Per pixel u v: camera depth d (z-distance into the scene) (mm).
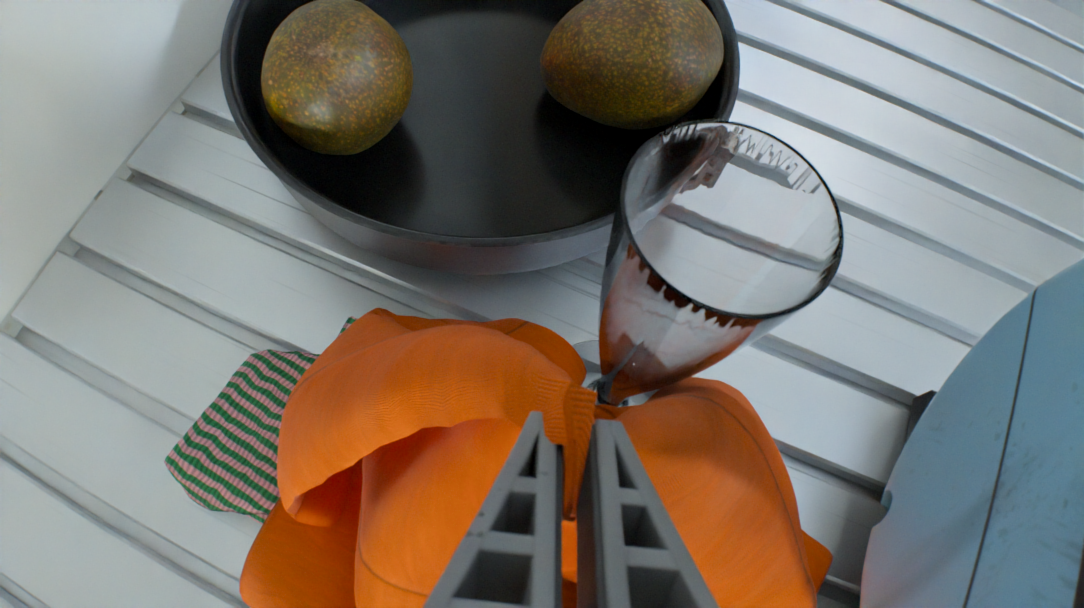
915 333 316
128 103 314
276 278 306
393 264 313
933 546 97
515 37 372
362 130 282
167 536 253
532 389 104
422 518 155
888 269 331
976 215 352
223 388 275
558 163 336
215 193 323
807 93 380
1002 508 85
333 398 172
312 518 233
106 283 298
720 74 311
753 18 405
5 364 277
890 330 316
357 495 248
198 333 291
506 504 84
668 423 126
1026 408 92
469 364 120
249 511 249
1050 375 90
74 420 269
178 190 328
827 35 405
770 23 405
